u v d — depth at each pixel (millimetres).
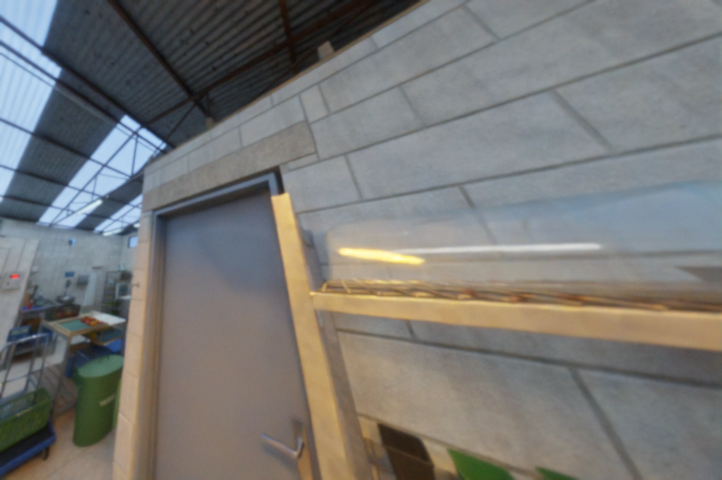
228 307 854
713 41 326
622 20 385
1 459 1358
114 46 1805
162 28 1600
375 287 317
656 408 283
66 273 5339
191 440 798
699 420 265
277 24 1448
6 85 2218
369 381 470
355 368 491
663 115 336
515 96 445
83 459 1506
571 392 322
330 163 664
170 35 1643
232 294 859
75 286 5452
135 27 1578
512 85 453
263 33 1521
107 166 3684
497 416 357
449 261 444
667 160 324
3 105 2399
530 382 346
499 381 364
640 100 352
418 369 428
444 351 413
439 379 407
